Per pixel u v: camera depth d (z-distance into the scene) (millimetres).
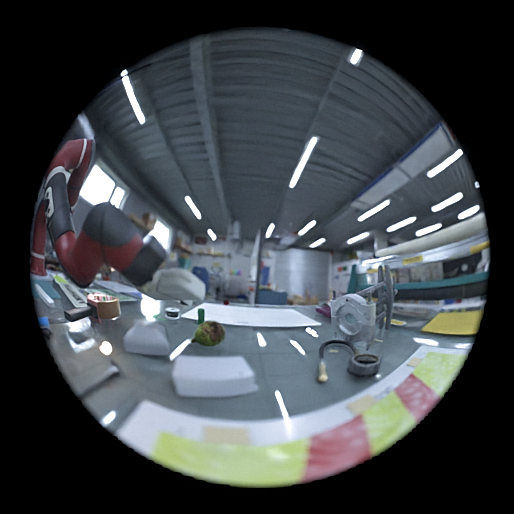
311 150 1988
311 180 3308
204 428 65
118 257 160
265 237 8355
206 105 1187
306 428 72
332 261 9341
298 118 1619
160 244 236
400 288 681
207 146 2088
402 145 1222
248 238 8251
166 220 5193
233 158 2845
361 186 3093
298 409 120
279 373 229
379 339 319
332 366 235
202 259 8546
